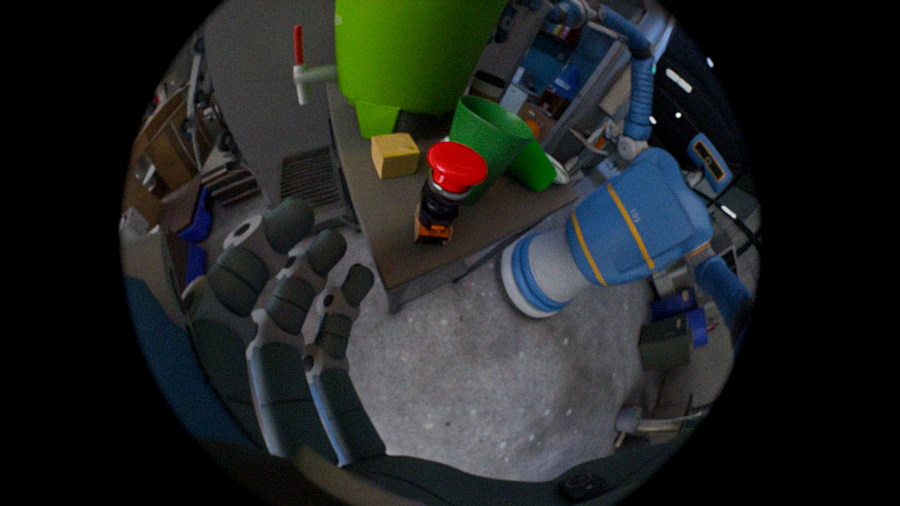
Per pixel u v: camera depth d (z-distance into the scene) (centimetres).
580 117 109.5
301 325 7.5
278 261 6.5
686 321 70.1
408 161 17.8
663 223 33.8
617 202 51.7
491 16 10.1
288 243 6.8
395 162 17.1
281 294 7.0
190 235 46.8
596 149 121.4
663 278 160.4
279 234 6.3
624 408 70.8
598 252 58.6
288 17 12.7
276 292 6.9
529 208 23.6
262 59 17.6
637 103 32.6
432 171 10.9
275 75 23.4
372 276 12.6
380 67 12.9
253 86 21.4
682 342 63.0
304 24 16.8
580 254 65.6
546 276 81.9
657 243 36.0
